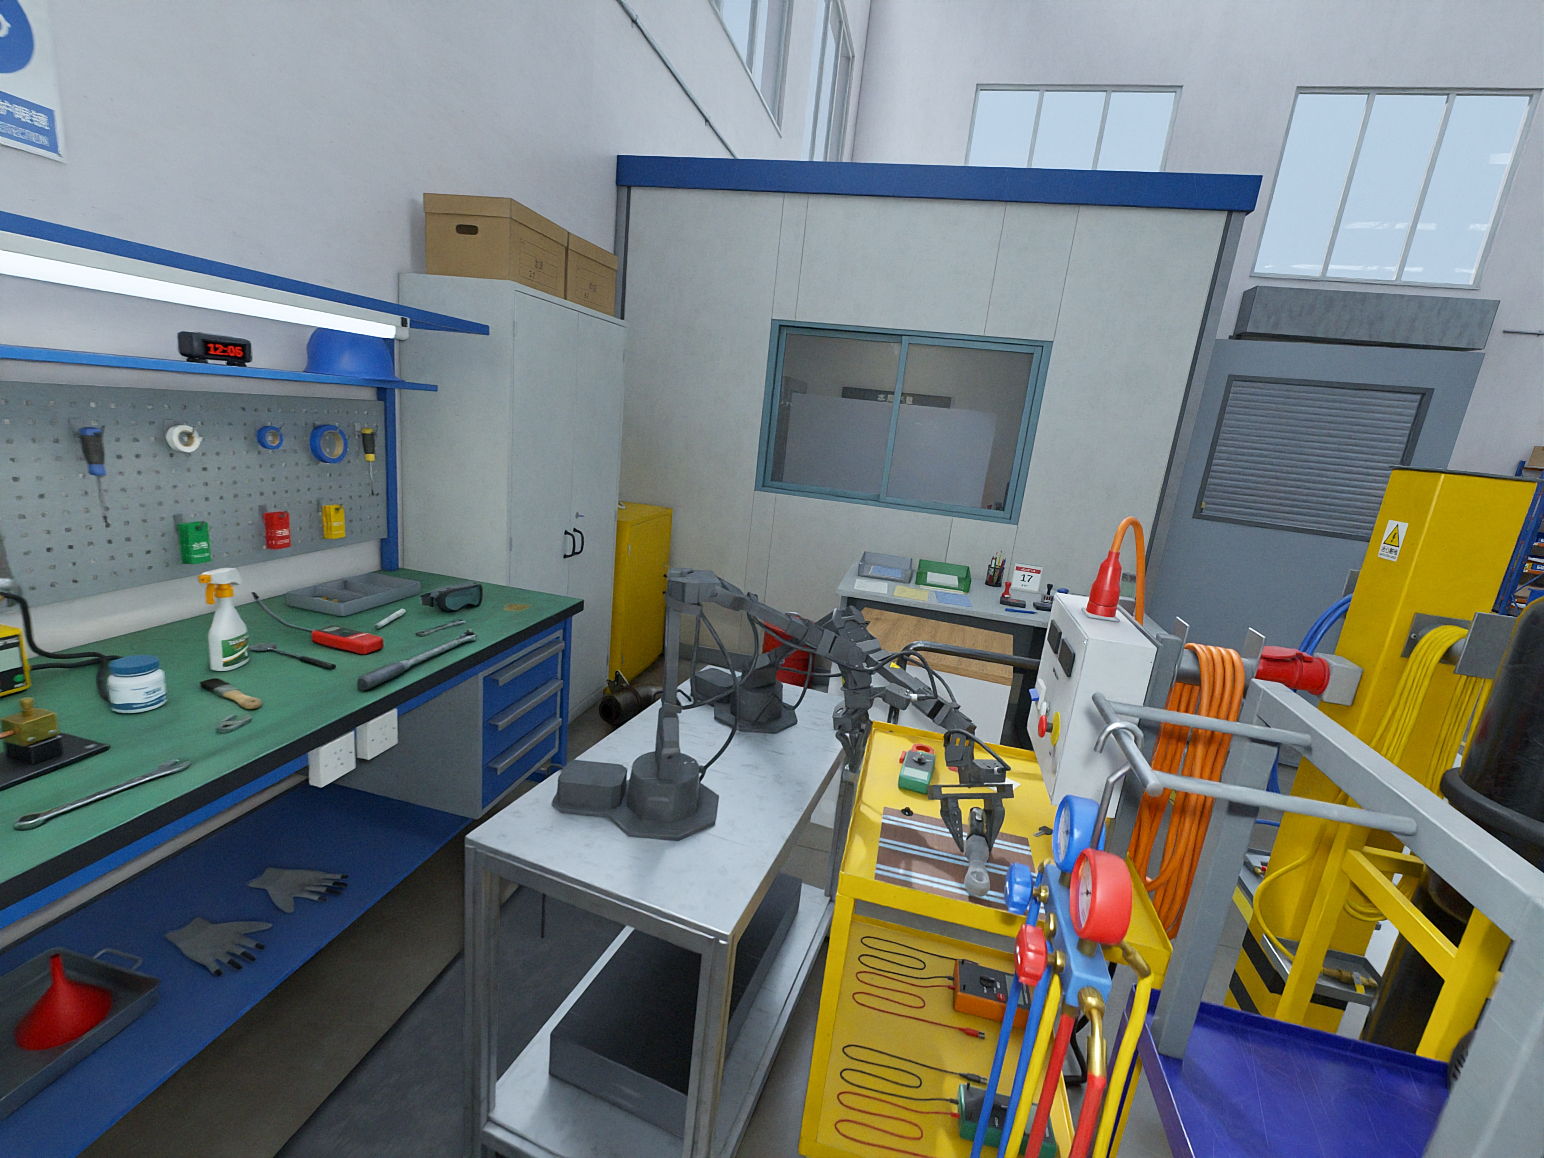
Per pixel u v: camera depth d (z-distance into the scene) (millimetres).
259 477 1907
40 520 1446
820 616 3893
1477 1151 396
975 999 1564
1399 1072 820
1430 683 1349
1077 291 3270
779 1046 1543
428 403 2387
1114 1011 1885
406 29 2198
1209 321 3169
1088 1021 1745
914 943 1777
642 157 3579
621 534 3346
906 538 3692
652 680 3773
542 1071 1387
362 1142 1364
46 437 1435
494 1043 1269
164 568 1701
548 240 2494
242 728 1302
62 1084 1257
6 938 1534
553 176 3089
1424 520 1301
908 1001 1595
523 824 1195
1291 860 1542
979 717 2325
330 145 2003
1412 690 1303
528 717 2179
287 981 1705
